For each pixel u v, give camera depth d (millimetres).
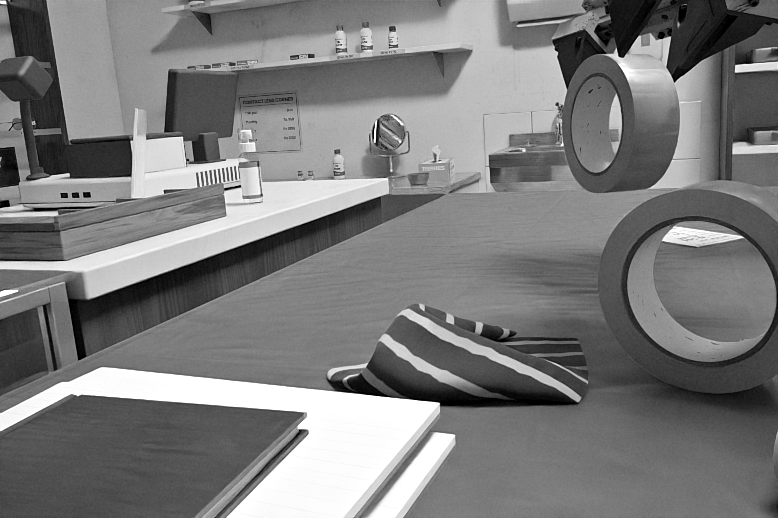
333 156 3000
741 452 316
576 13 2449
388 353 393
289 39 2958
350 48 2870
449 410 381
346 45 2779
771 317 497
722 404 366
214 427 303
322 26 2893
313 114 2992
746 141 2321
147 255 674
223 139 3177
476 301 590
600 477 303
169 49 3178
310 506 256
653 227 383
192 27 3111
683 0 539
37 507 248
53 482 265
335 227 1079
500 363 388
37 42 2729
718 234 786
